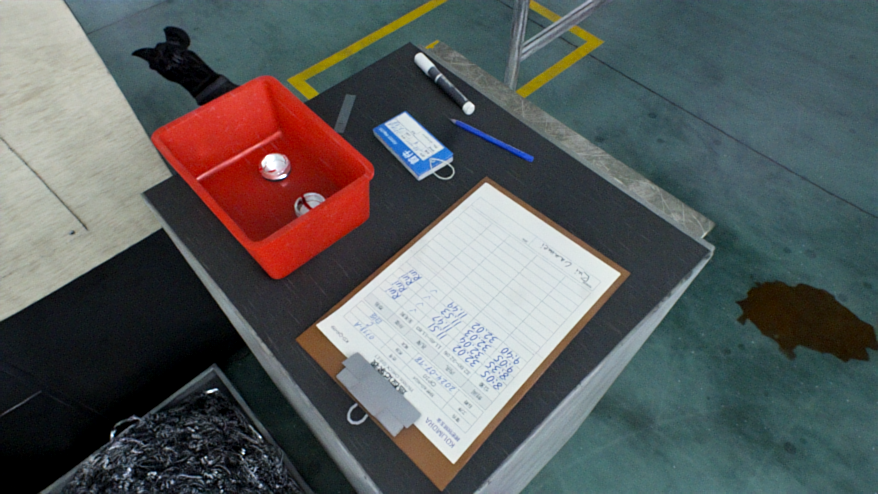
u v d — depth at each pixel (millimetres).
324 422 559
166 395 1399
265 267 620
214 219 700
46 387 1106
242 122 726
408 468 531
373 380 571
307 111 678
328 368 585
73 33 722
